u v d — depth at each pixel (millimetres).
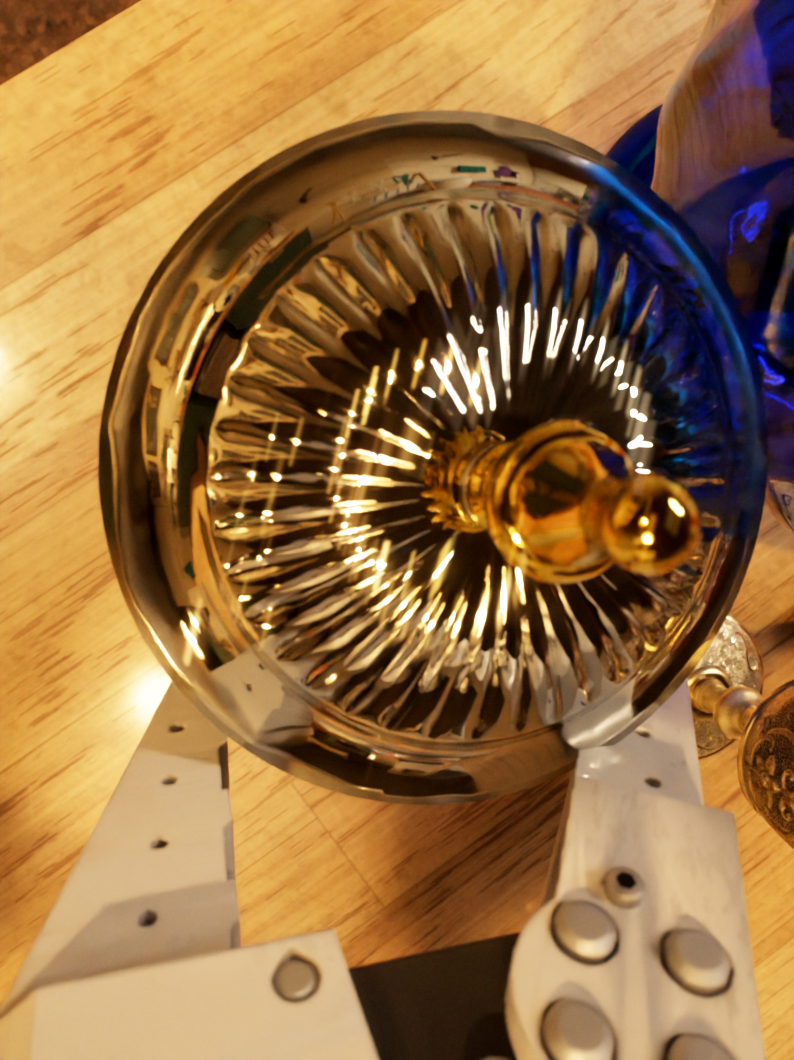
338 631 88
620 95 192
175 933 84
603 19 189
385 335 84
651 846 85
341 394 83
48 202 171
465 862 211
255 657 95
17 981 79
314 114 179
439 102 184
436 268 85
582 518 62
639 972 73
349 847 204
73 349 176
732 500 108
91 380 178
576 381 87
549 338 86
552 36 187
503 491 69
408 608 87
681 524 55
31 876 189
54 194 171
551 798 213
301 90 178
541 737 106
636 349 89
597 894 80
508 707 94
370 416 83
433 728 96
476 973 80
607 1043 67
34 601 181
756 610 217
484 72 185
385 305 84
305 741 102
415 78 182
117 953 82
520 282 86
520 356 85
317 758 103
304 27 177
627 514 55
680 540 55
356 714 94
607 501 57
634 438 90
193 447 90
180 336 92
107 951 82
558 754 110
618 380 88
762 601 217
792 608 219
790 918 233
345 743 102
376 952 209
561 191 97
